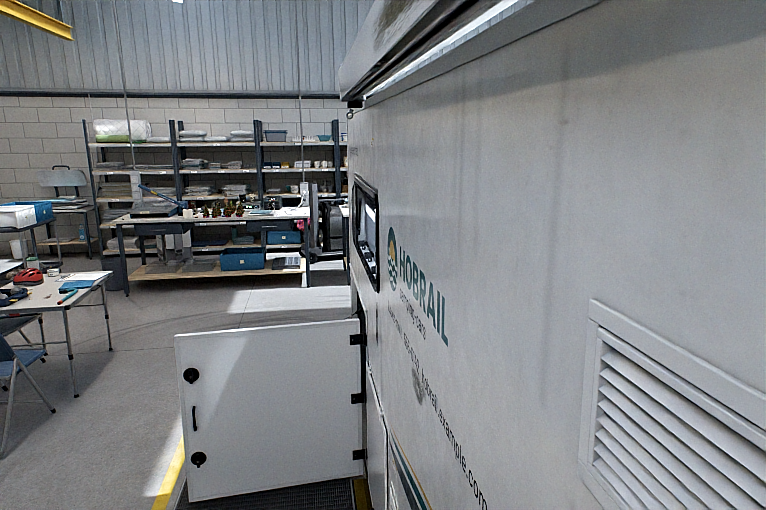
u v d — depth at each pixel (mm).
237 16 8379
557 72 579
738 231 346
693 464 390
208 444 2713
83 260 8192
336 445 2878
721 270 361
